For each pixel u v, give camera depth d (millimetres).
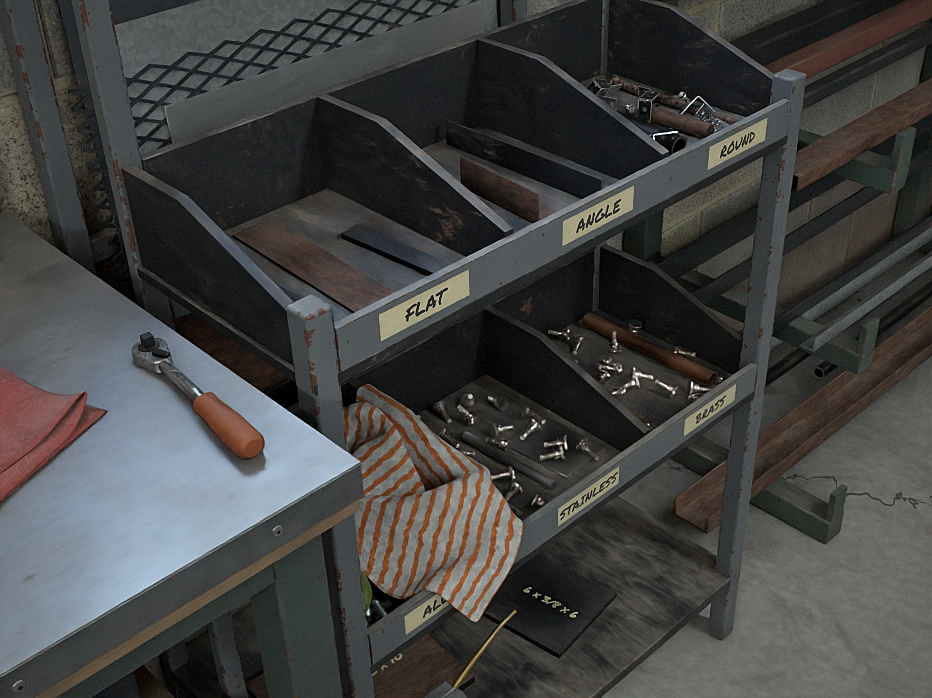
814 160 1693
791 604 2000
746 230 2209
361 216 1302
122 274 1413
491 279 1157
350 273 1196
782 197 1497
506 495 1475
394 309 1076
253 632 1796
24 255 1211
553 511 1408
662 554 1908
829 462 2300
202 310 1152
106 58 1109
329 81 1528
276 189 1310
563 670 1719
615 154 1345
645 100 1465
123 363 1045
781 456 2234
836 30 2161
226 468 922
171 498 895
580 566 1891
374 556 1345
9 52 1235
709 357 1710
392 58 1587
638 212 1288
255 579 942
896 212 2950
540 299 1729
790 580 2046
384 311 1069
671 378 1688
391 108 1382
